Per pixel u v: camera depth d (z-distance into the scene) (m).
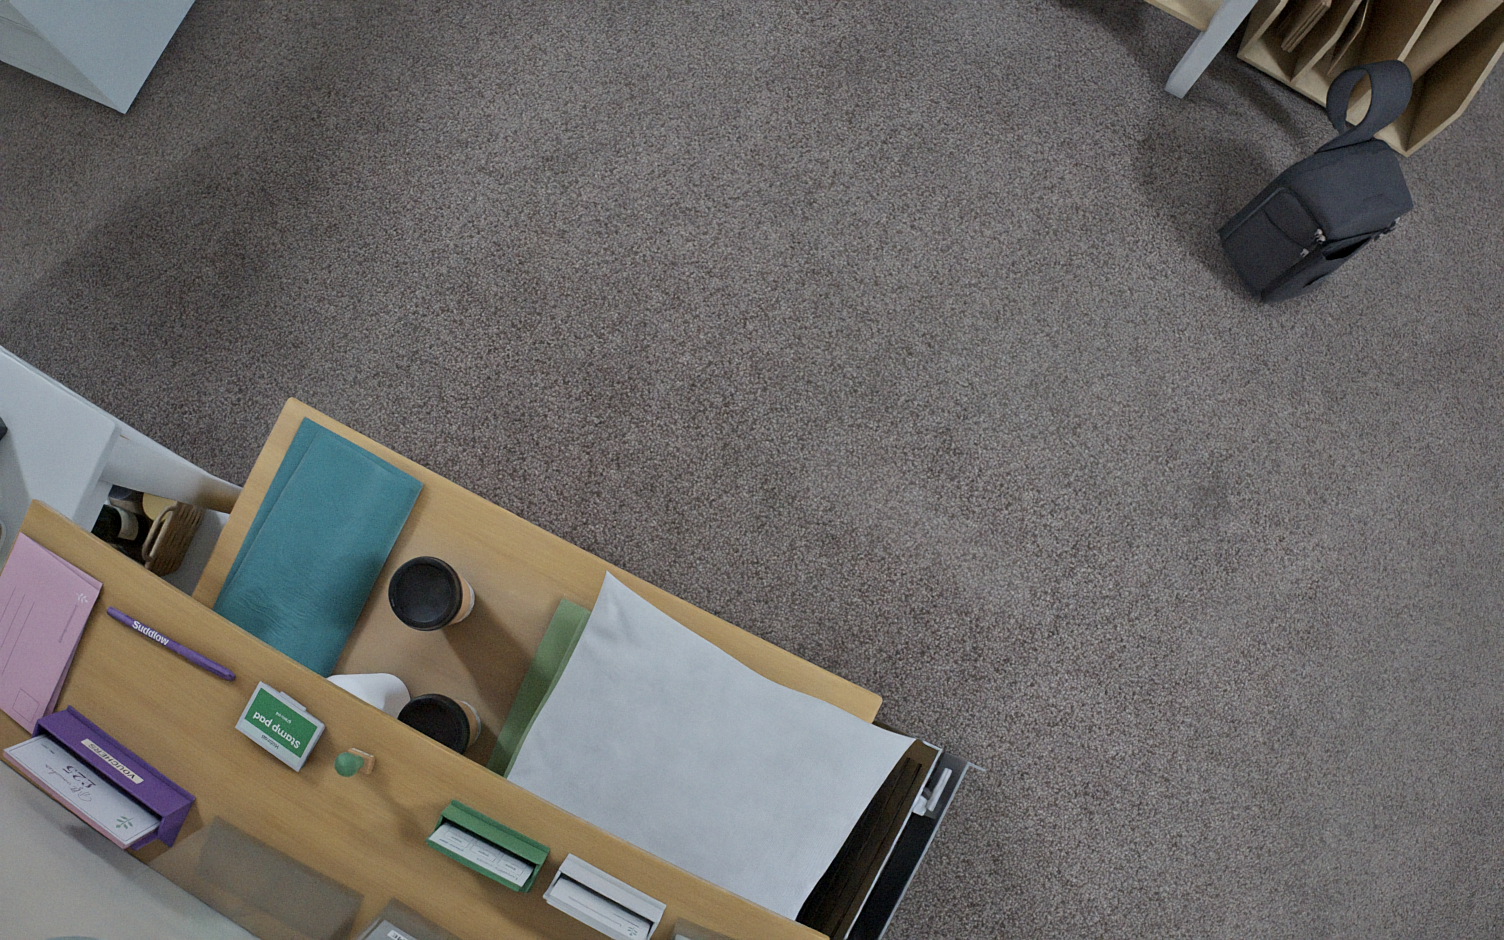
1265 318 2.160
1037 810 2.022
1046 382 2.137
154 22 2.153
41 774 0.929
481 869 0.959
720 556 2.087
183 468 1.574
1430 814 2.014
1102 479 2.111
